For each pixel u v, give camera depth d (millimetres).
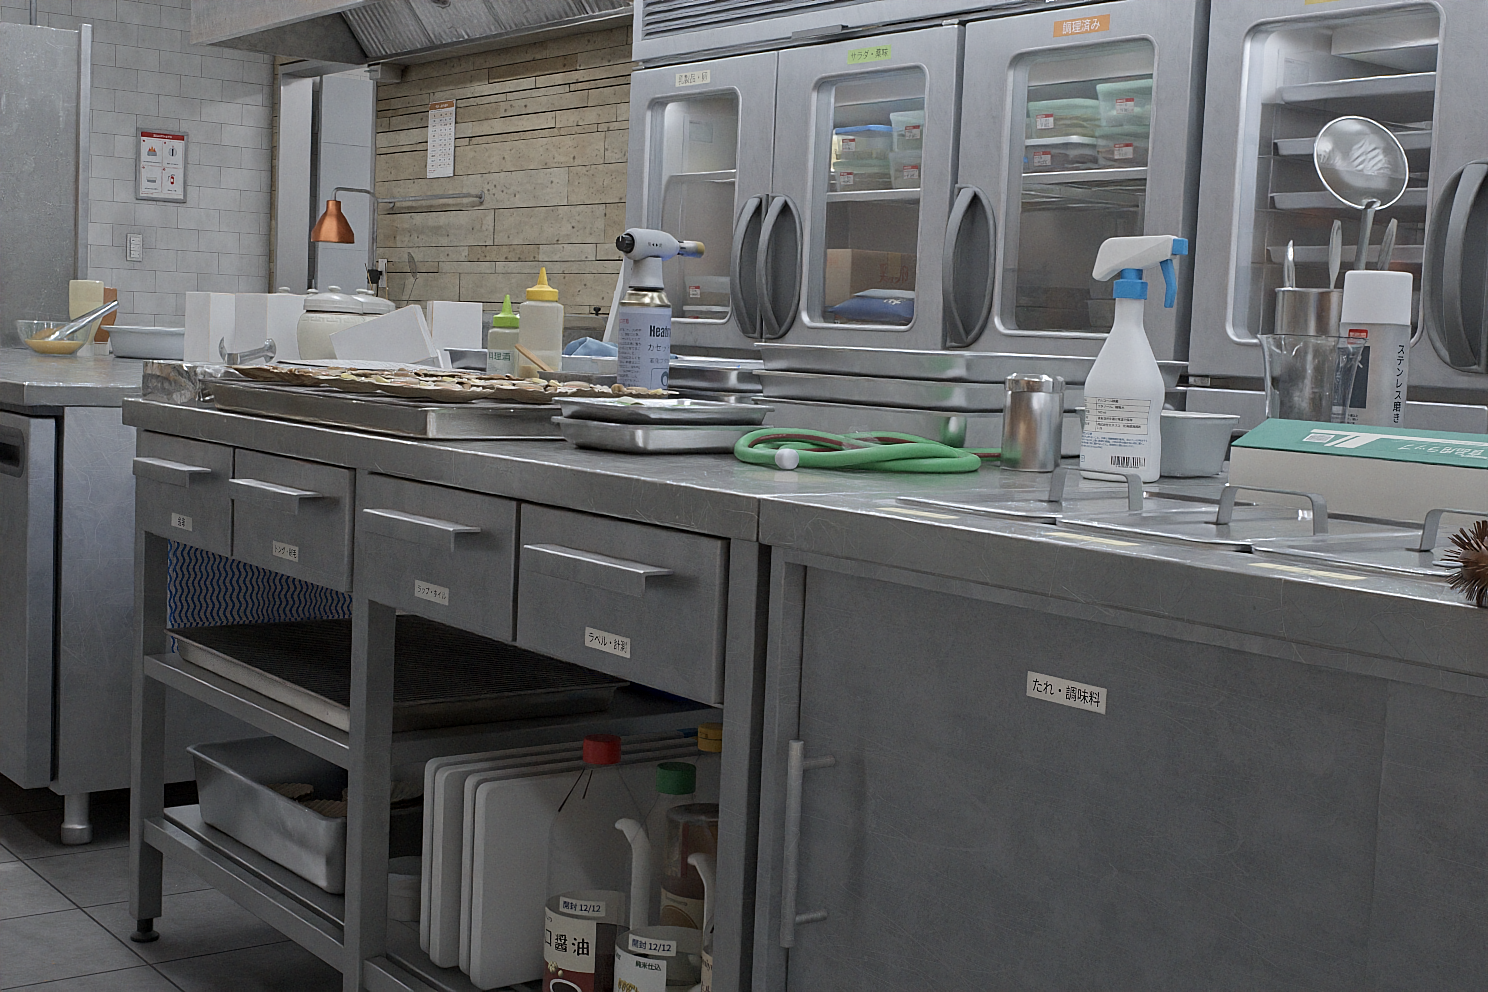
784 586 1546
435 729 2319
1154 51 3629
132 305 8602
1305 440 1653
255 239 8931
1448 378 3148
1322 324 2091
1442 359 3143
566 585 1800
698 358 3255
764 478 1726
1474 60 3100
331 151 9001
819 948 1551
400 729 2289
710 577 1617
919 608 1449
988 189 3992
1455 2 3126
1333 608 1114
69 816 3255
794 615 1556
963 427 2101
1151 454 1888
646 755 2238
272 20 6862
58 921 2850
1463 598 1071
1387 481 1570
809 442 2058
